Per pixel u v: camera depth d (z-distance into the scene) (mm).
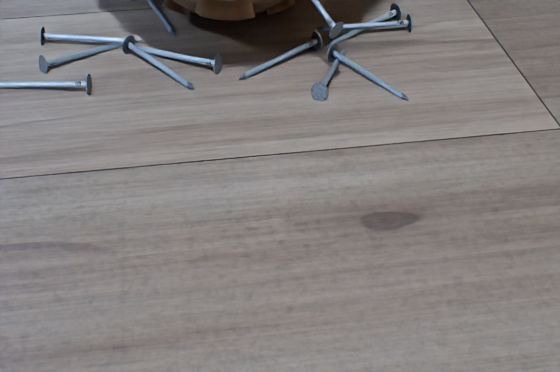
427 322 514
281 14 793
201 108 680
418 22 782
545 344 501
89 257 555
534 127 661
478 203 595
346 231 573
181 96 693
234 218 583
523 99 690
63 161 630
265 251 559
